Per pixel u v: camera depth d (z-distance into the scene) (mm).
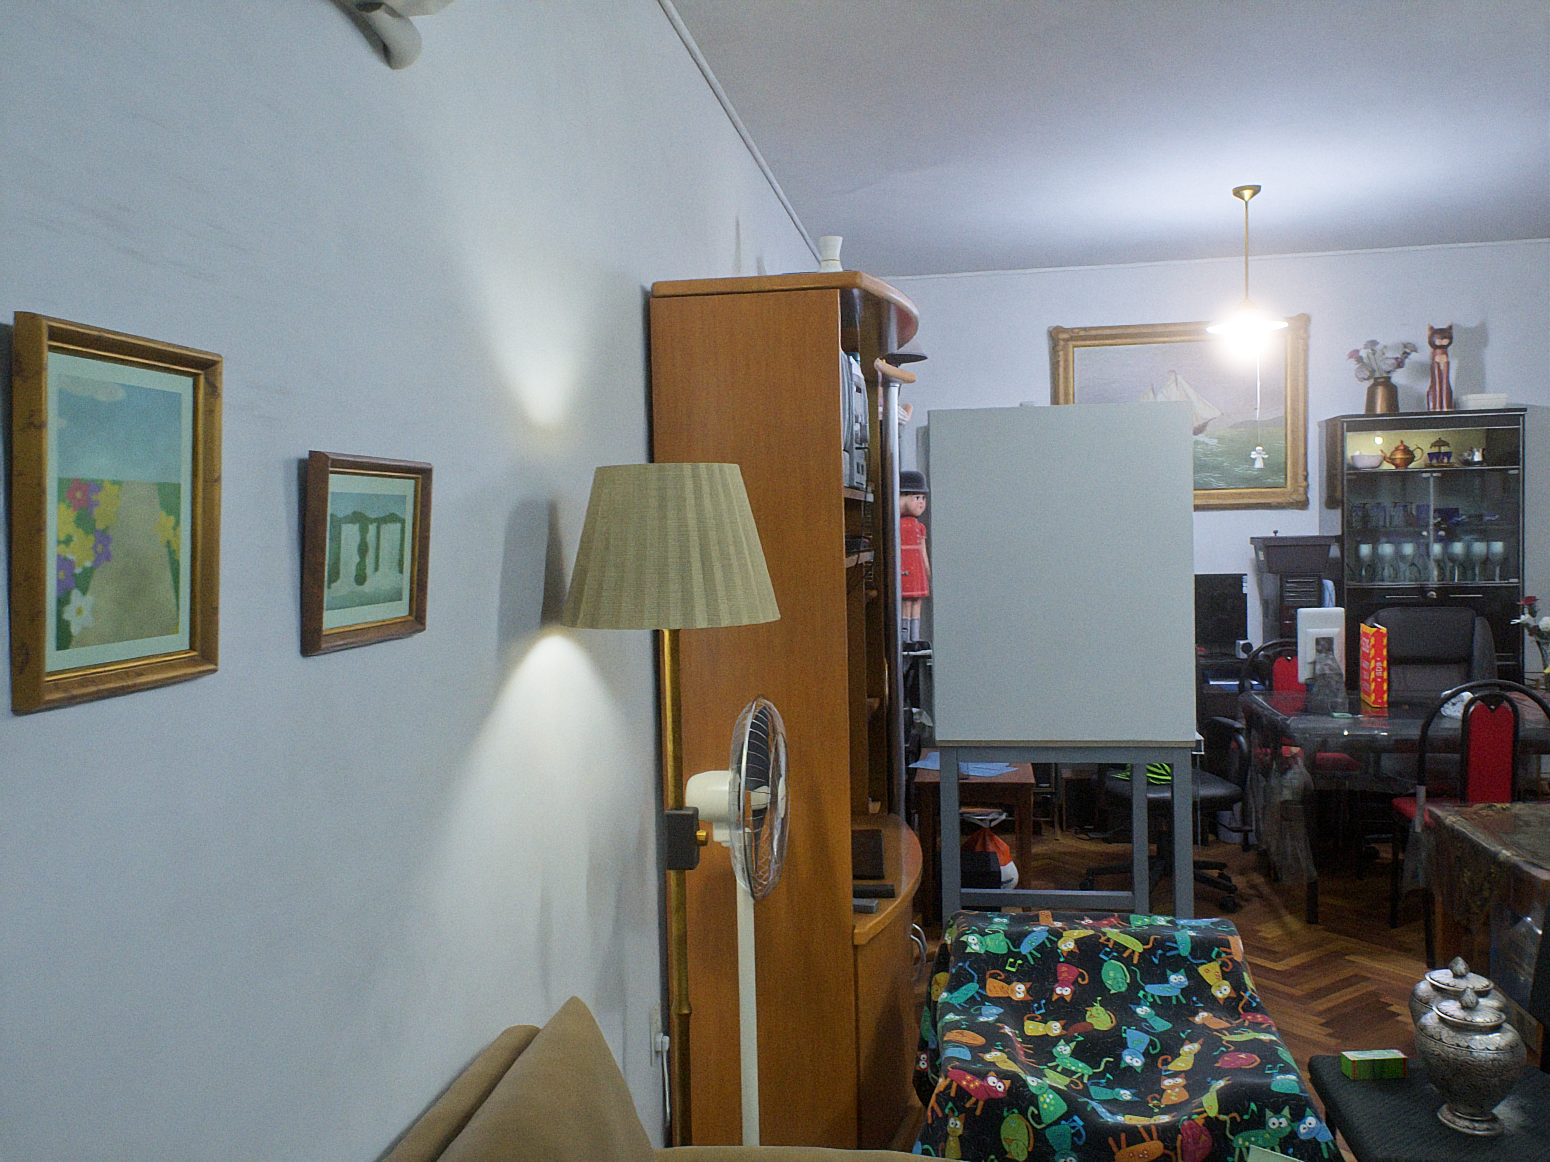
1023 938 2895
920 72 3661
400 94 1681
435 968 1740
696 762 2897
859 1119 2906
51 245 1045
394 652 1631
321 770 1448
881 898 3078
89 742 1077
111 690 1072
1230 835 6067
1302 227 5789
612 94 2673
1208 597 6319
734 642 2871
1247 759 5137
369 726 1562
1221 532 6479
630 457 2758
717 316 2844
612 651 2597
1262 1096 2329
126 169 1138
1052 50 3520
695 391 2859
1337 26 3417
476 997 1878
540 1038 1749
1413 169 4868
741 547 2089
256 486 1328
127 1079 1120
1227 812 6064
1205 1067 2492
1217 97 3957
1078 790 6343
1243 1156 2329
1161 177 4864
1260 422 6409
